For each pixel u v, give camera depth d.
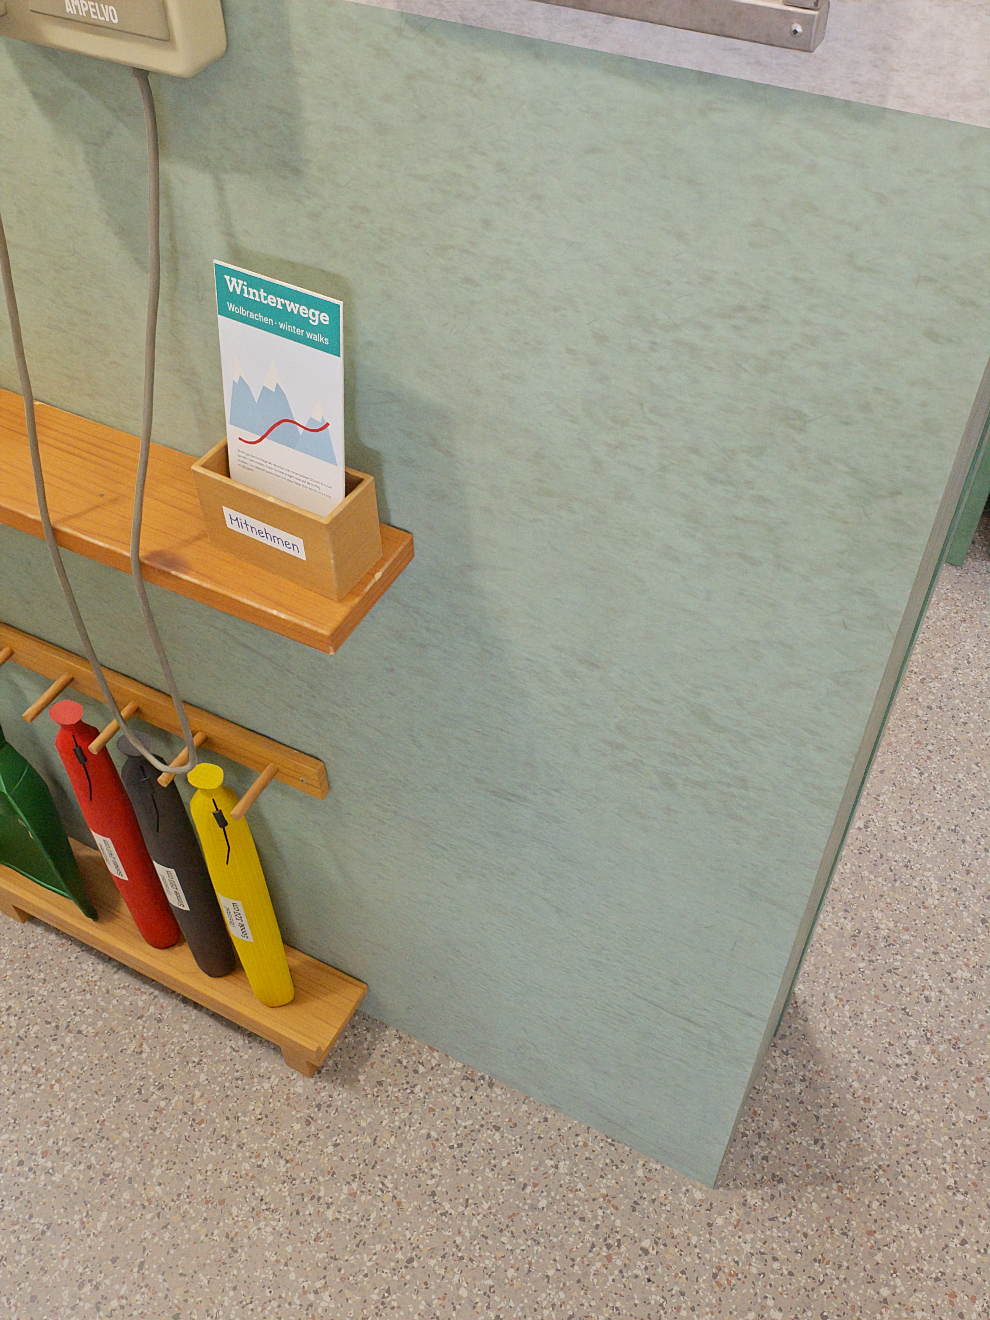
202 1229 1.480
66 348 0.975
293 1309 1.421
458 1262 1.452
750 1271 1.440
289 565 0.876
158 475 0.971
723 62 0.580
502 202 0.691
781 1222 1.476
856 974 1.690
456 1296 1.427
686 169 0.625
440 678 1.038
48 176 0.852
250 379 0.823
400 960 1.484
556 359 0.748
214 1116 1.572
